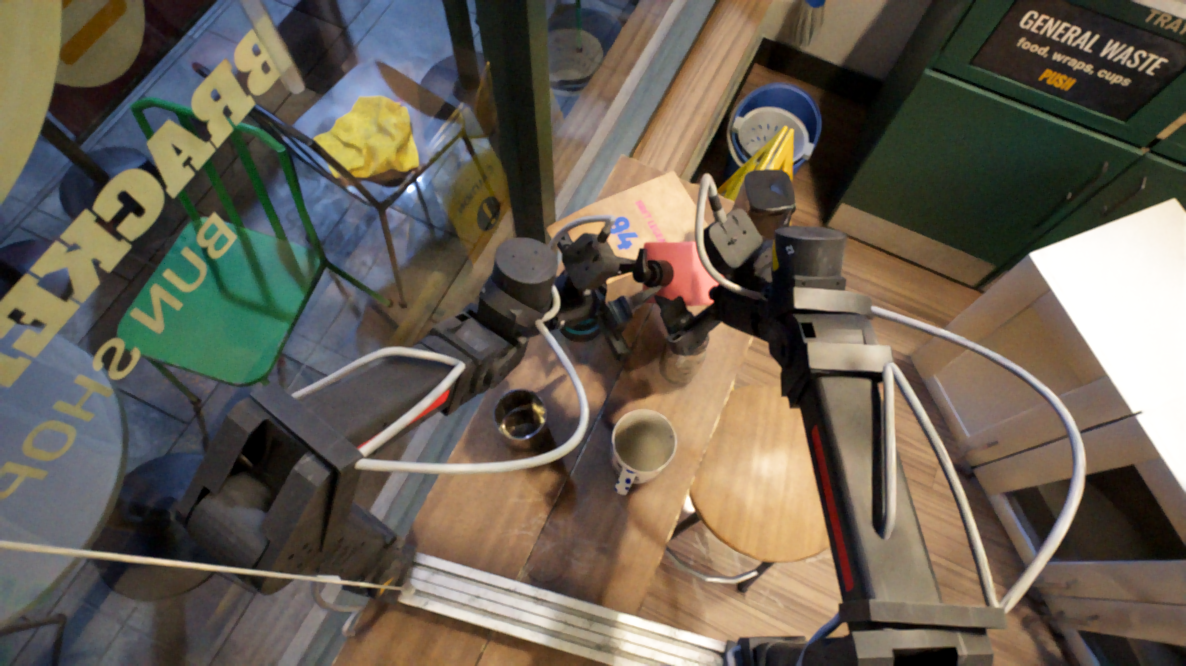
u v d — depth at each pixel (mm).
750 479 1219
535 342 986
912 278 2269
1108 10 1372
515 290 642
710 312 695
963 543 1947
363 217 2244
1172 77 1434
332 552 583
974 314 1717
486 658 827
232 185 2263
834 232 596
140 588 1774
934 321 2213
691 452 937
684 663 809
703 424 953
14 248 2099
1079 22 1420
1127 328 1370
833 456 480
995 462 1881
